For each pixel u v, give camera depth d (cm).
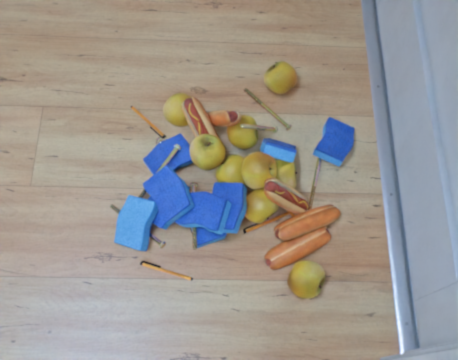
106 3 129.2
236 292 104.2
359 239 109.8
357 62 126.6
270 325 102.2
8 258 104.3
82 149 114.1
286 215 110.4
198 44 126.1
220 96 121.0
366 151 117.7
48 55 122.6
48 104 117.8
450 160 93.3
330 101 122.1
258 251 107.6
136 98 119.6
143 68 122.7
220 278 105.1
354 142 118.4
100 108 118.1
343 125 116.5
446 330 90.3
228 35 127.5
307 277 98.8
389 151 117.6
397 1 117.8
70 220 107.9
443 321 91.5
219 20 129.1
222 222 100.1
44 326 99.8
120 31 126.3
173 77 122.2
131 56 123.8
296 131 118.6
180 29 127.4
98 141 115.0
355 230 110.5
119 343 99.4
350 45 128.4
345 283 106.1
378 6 131.0
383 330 103.0
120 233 104.2
